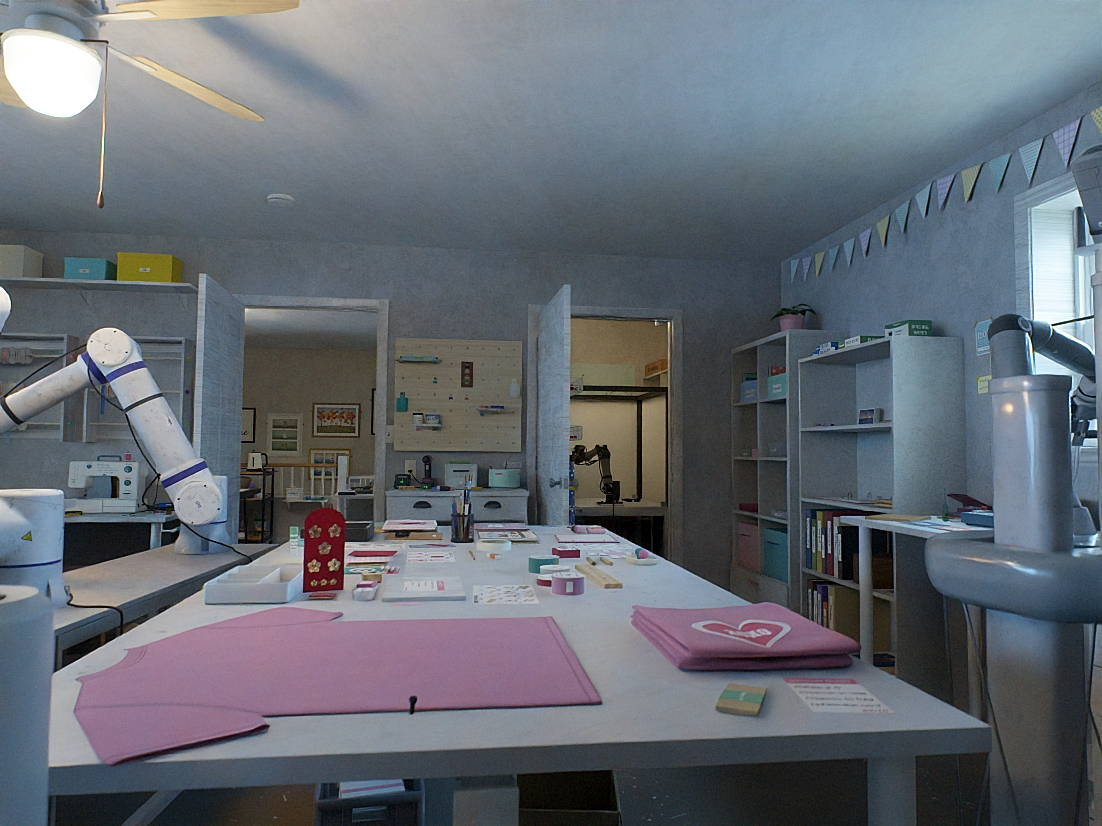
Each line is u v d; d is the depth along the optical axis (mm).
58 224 4457
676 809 2357
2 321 1972
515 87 2725
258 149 3311
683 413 5047
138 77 2676
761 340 4589
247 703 934
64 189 3849
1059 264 2946
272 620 1385
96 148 3316
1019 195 2985
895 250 3844
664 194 3843
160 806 2094
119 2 2226
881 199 3889
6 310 1964
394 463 4785
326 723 881
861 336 3603
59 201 4038
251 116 2420
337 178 3658
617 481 6331
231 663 1106
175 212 4209
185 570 2393
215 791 2452
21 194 3931
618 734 855
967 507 3101
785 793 2475
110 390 4462
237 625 1344
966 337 3303
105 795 2417
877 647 3802
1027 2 2186
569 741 833
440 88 2738
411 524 3092
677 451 5015
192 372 4655
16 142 3259
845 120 2971
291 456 9794
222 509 2662
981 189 3223
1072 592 1248
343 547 1720
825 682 1053
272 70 2618
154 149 3322
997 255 3122
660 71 2601
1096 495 2625
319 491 9817
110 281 4402
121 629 1821
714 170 3510
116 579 2220
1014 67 2553
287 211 4174
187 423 4531
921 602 3230
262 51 2493
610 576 1862
